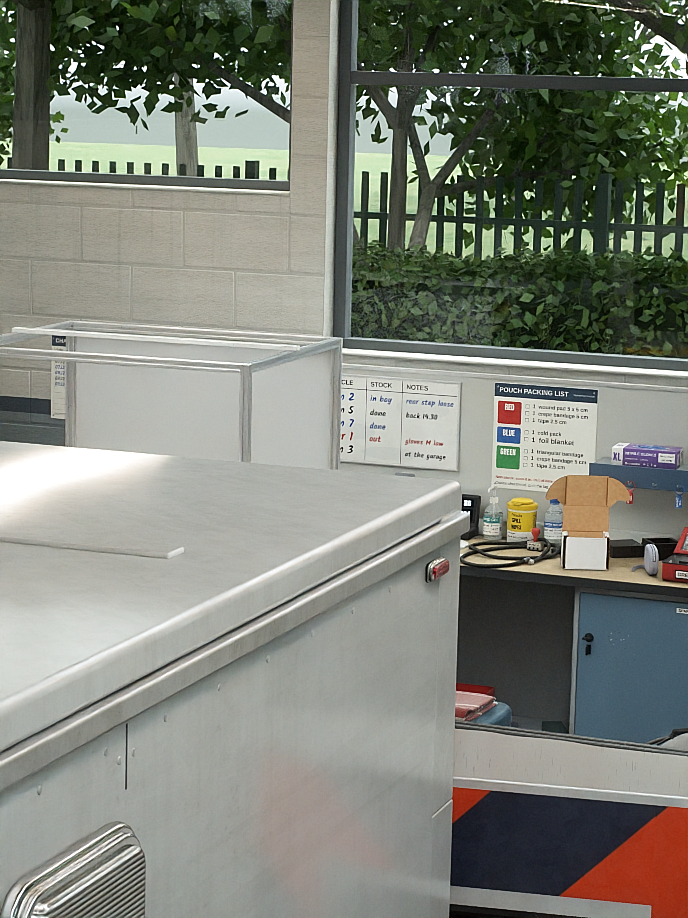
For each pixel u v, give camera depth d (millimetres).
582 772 3284
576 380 8766
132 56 16634
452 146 17827
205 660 2200
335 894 2618
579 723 8365
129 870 2029
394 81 9004
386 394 9041
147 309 9405
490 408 8907
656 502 8726
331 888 2604
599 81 8718
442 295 13355
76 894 1938
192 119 16515
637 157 17909
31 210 9528
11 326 9636
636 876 3067
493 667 9056
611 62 17500
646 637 8230
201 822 2252
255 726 2360
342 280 9195
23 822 1912
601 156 17159
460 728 3353
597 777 3274
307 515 2676
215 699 2260
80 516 2640
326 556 2506
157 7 14873
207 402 8533
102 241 9433
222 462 3020
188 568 2381
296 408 8419
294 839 2486
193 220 9278
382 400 9050
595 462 8642
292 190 9108
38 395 9636
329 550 2516
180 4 15096
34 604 2208
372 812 2713
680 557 8314
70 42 16308
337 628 2557
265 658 2370
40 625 2127
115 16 16457
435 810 2935
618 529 8794
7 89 16963
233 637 2267
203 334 8475
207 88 16166
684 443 8656
